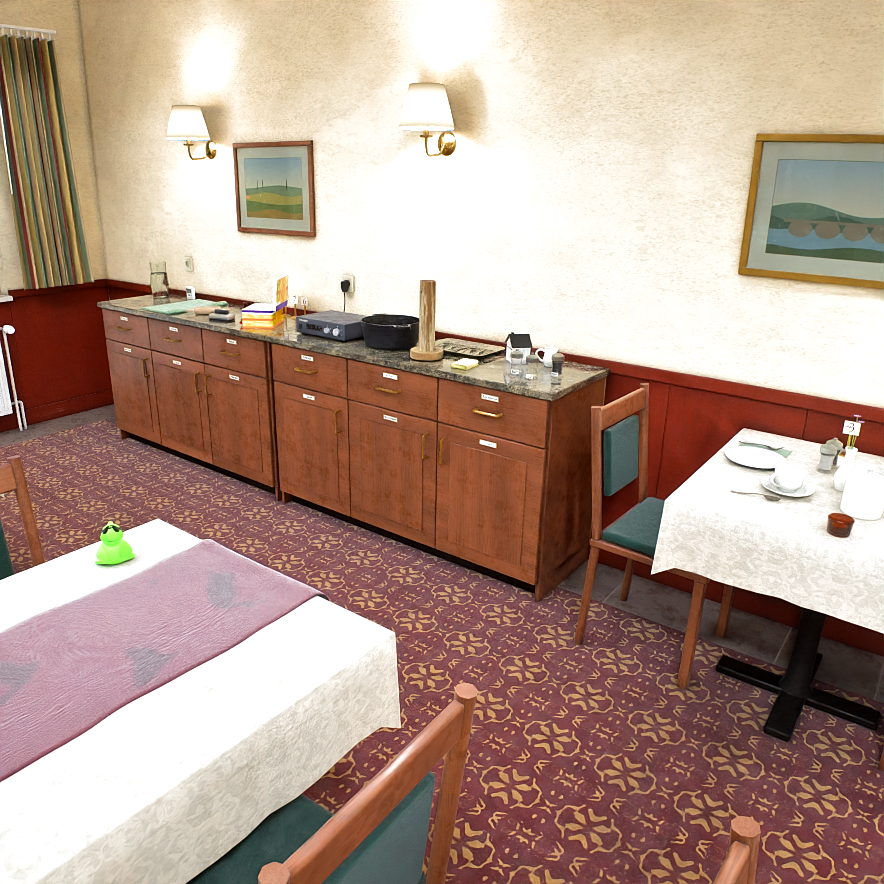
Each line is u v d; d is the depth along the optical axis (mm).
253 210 3974
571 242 2915
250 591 1568
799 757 2118
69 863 933
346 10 3269
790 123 2332
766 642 2668
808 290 2435
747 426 2683
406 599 2927
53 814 997
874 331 2345
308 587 1582
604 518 3158
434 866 1186
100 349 5164
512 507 2837
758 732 2221
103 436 4668
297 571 3119
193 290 4403
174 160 4293
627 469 2592
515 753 2140
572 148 2807
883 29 2105
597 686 2432
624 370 2906
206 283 4408
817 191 2330
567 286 2977
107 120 4605
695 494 2089
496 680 2458
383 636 1424
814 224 2361
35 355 4796
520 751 2148
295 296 3828
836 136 2245
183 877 1108
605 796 1986
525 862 1785
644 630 2741
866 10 2117
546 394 2600
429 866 1199
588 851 1816
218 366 3770
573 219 2884
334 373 3246
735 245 2541
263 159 3825
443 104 2919
